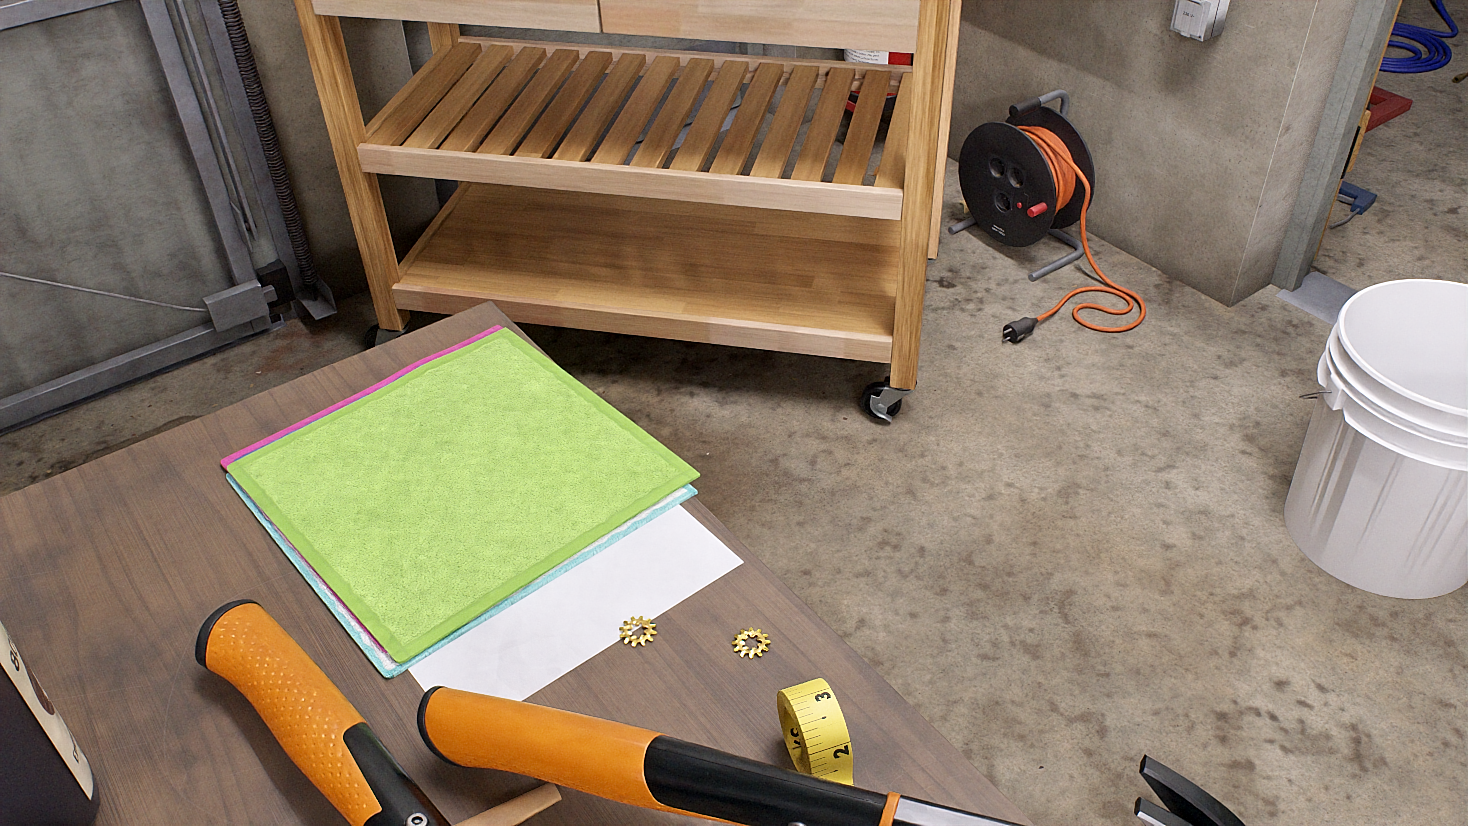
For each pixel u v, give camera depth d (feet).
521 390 2.435
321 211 7.418
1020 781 5.015
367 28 7.006
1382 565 5.606
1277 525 6.081
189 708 1.890
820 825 1.534
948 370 7.099
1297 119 6.779
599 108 6.629
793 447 6.623
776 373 7.121
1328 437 5.554
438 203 7.884
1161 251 7.749
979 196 7.926
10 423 6.821
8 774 1.579
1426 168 8.721
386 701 1.890
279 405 2.453
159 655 1.971
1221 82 6.905
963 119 8.738
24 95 6.137
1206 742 5.133
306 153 7.171
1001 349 7.238
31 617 2.041
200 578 2.098
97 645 1.991
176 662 1.959
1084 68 7.661
